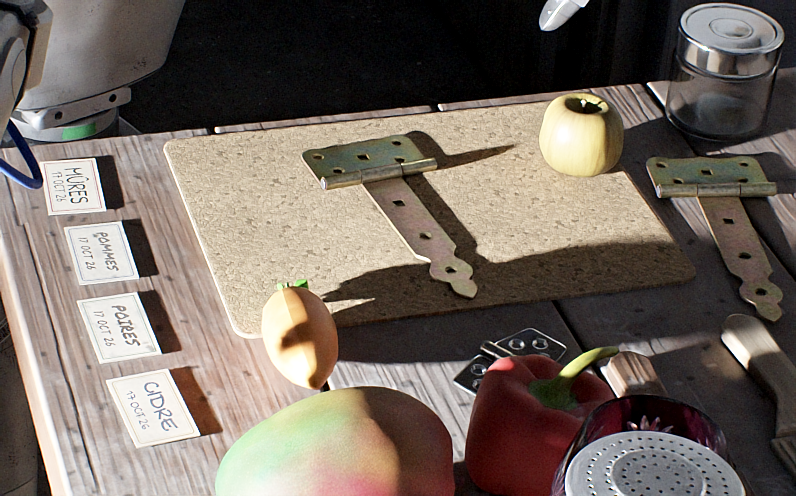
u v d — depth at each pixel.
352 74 3.200
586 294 1.288
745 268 1.319
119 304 1.246
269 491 1.026
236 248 1.302
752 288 1.302
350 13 3.361
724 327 1.253
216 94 3.125
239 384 1.194
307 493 1.021
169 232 1.316
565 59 3.280
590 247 1.329
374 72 3.210
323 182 1.358
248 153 1.395
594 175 1.391
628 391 1.195
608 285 1.295
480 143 1.425
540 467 1.081
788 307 1.293
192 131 1.418
